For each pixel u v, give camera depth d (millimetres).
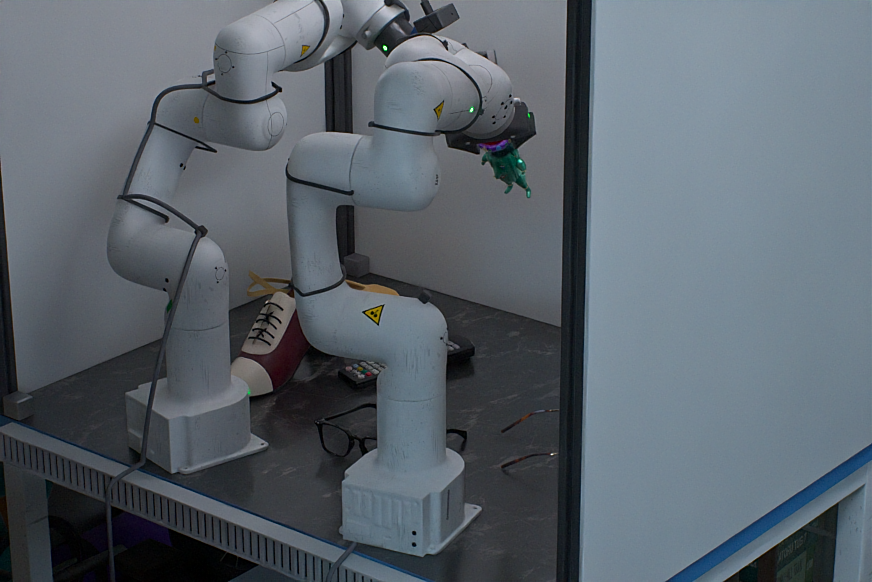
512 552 2622
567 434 2370
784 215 2576
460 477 2650
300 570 2652
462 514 2674
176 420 2799
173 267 2781
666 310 2420
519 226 3263
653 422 2453
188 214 3219
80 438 2918
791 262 2615
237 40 2766
